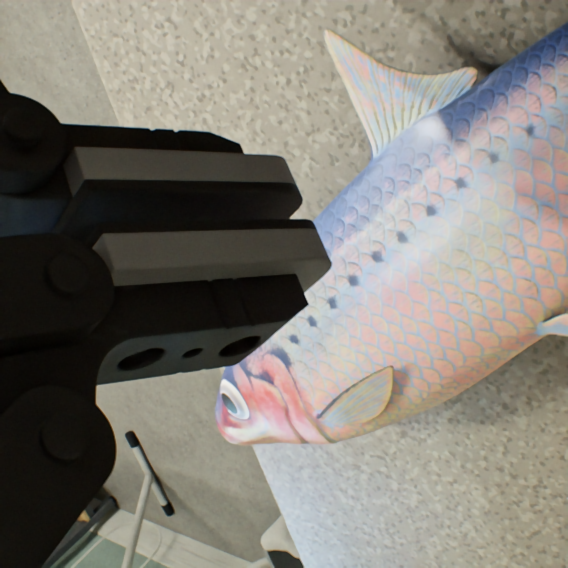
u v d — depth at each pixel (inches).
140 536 110.35
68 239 3.80
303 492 11.83
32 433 3.22
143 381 91.06
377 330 7.01
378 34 7.04
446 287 6.44
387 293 6.83
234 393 8.75
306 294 7.53
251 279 4.59
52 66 70.65
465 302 6.40
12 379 3.51
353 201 7.04
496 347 6.57
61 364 3.68
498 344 6.53
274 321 4.53
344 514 11.50
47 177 4.04
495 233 6.06
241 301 4.47
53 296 3.60
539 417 8.30
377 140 6.83
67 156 4.31
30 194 4.06
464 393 8.77
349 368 7.38
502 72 5.89
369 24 7.03
